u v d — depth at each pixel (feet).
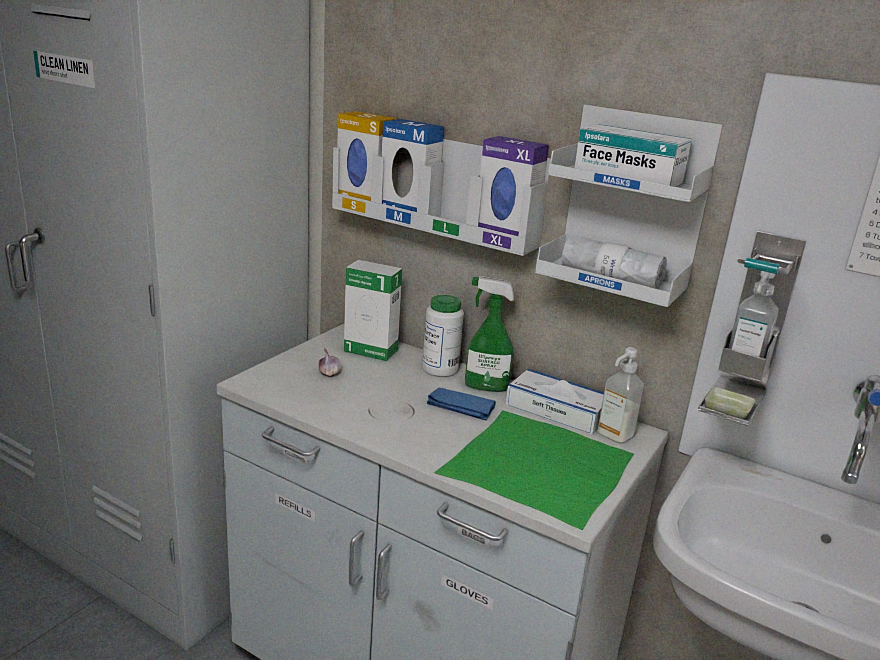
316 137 6.478
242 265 6.226
